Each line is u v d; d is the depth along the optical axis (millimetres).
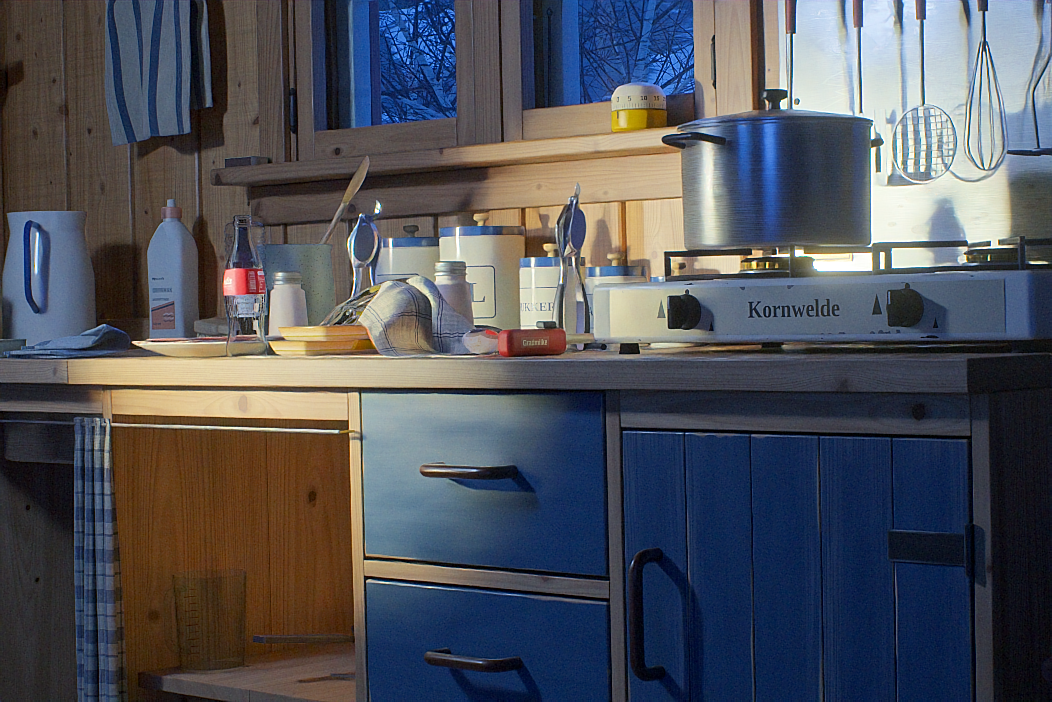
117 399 3013
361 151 3465
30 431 3318
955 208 2739
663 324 2496
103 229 3915
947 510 2134
